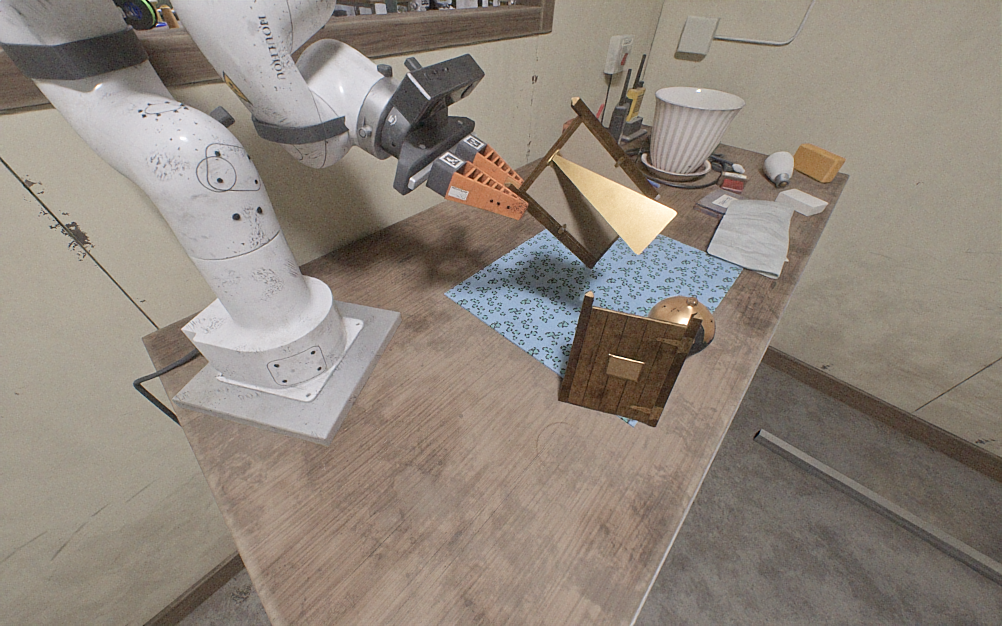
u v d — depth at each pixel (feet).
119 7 7.252
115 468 1.874
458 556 1.030
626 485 1.178
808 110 3.232
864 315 3.689
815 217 2.481
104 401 1.688
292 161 1.778
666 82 3.878
